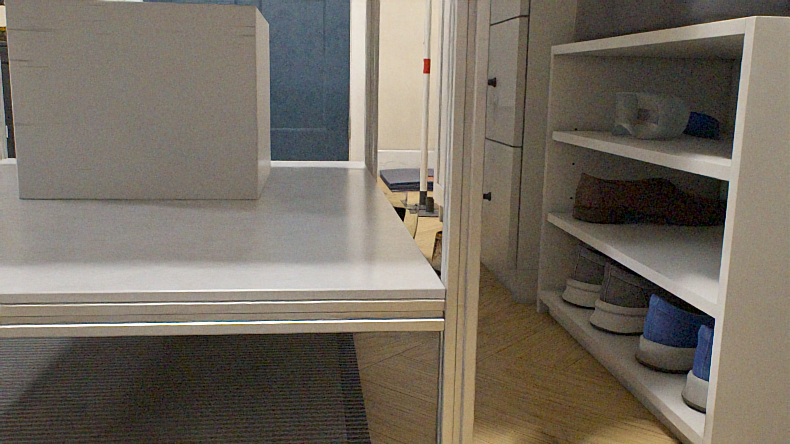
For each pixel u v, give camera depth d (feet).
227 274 2.574
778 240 2.589
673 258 3.423
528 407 3.348
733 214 2.558
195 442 2.922
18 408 3.192
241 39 4.022
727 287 2.600
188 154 4.103
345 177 5.263
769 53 2.462
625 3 3.492
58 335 2.354
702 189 4.702
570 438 3.062
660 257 3.438
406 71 11.414
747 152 2.517
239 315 2.430
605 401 3.430
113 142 4.049
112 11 3.927
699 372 2.994
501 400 3.416
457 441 2.596
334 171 5.603
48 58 3.935
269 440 2.950
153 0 10.836
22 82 3.943
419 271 2.668
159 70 4.006
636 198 4.246
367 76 6.115
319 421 3.123
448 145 2.447
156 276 2.529
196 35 3.994
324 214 3.777
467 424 2.562
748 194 2.545
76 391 3.375
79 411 3.174
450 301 2.474
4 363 3.686
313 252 2.931
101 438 2.941
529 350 4.069
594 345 3.805
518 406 3.356
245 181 4.164
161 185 4.118
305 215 3.738
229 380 3.530
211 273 2.583
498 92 5.106
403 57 11.370
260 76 4.364
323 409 3.238
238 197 4.176
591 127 4.549
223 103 4.073
